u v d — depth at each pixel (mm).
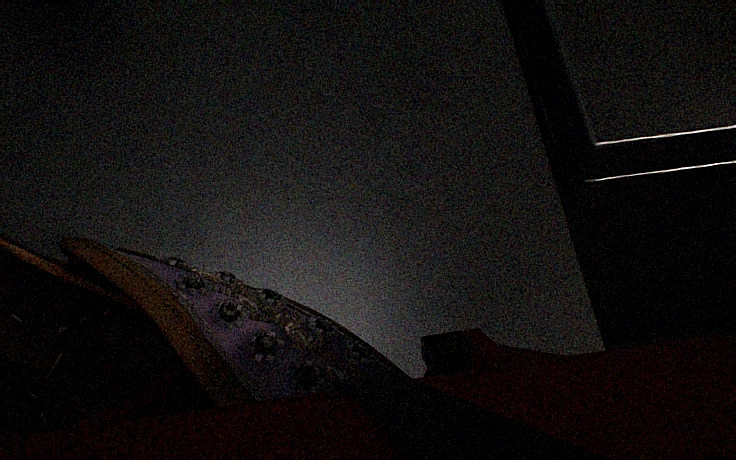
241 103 251
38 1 274
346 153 241
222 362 113
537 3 282
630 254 423
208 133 245
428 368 128
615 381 73
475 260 223
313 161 240
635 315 703
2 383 145
